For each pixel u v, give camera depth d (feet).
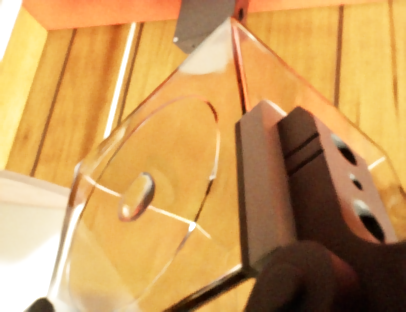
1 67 1.625
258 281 0.173
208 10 1.214
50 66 1.791
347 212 0.187
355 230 0.180
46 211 0.649
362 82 1.358
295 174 0.222
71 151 1.600
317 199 0.199
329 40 1.447
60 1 1.666
